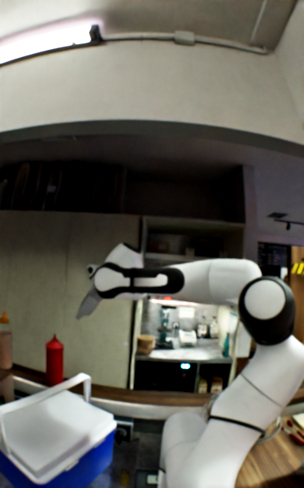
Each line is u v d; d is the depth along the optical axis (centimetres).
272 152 149.8
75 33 60.2
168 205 237.5
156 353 168.2
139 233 175.0
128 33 67.8
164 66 63.1
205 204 235.8
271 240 443.0
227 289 41.7
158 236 232.4
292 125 57.7
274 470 36.6
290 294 29.0
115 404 69.2
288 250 88.3
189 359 157.9
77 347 163.9
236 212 195.7
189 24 60.7
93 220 177.9
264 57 63.3
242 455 21.8
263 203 266.4
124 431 62.7
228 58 63.2
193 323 218.1
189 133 64.4
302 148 58.6
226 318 190.6
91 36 61.5
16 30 57.8
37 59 68.4
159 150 175.2
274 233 427.8
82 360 162.2
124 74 63.2
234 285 41.0
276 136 57.2
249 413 24.9
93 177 188.8
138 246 175.0
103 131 66.7
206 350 179.0
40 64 67.5
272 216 314.9
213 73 61.9
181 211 235.9
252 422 24.0
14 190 202.8
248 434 23.3
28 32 60.8
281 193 224.4
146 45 65.7
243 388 28.3
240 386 29.1
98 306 168.0
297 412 65.2
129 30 66.4
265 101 59.4
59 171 191.8
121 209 189.4
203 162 187.0
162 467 29.4
